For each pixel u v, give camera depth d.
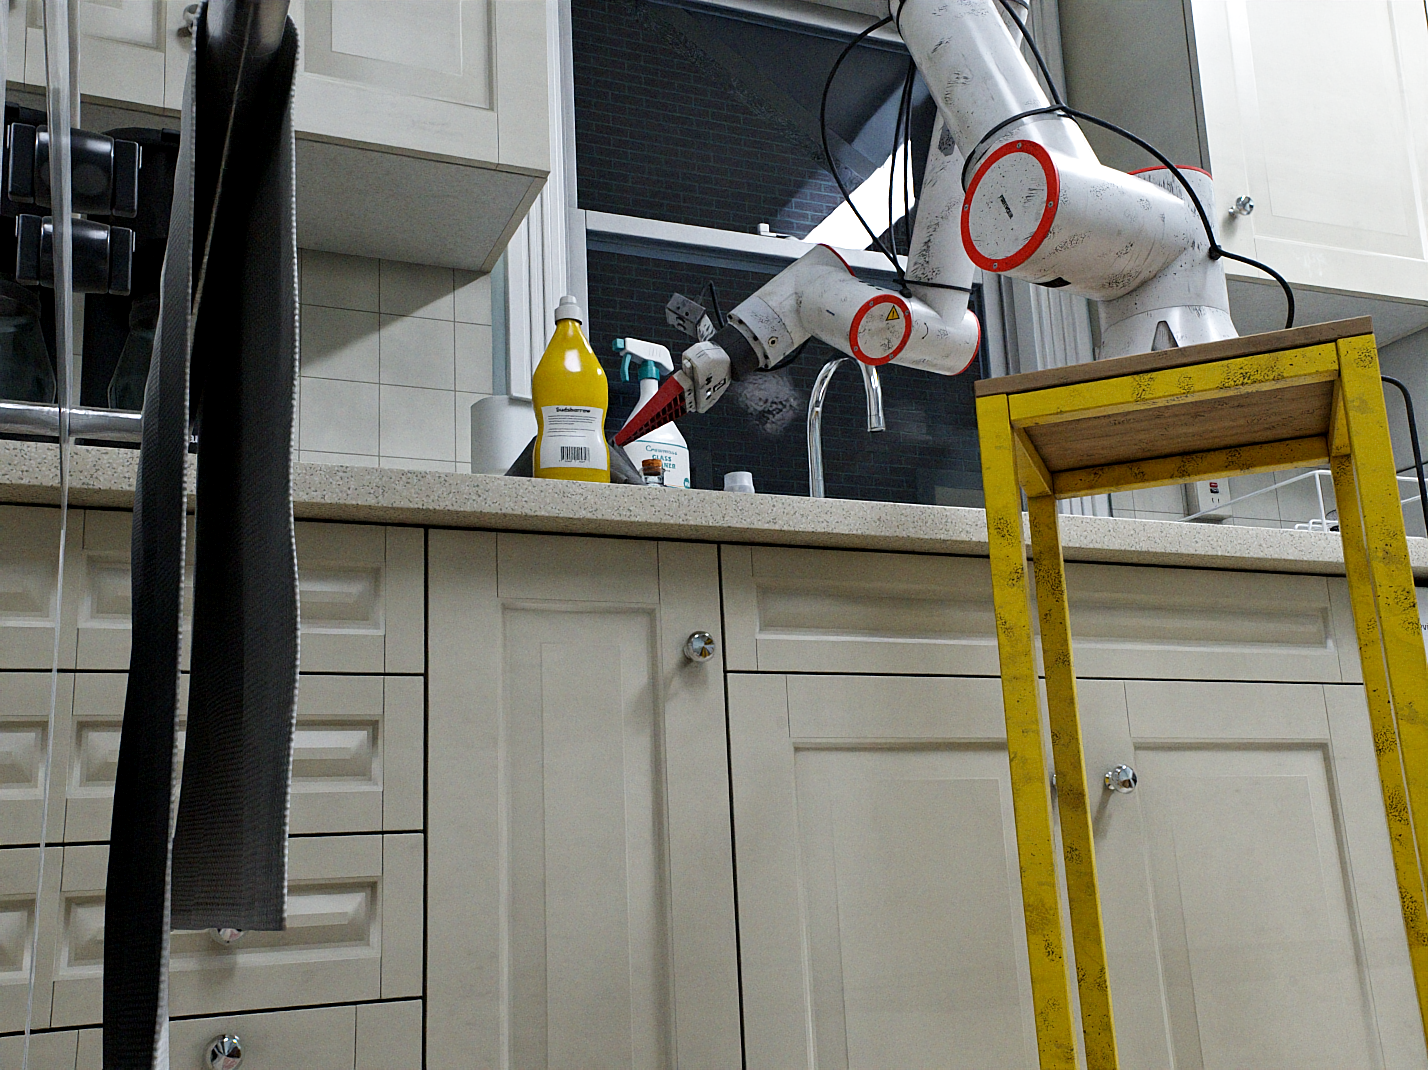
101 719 1.324
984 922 1.622
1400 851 1.355
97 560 1.358
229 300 0.652
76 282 0.805
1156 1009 1.680
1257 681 1.859
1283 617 1.899
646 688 1.538
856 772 1.606
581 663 1.510
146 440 0.600
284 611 0.428
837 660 1.626
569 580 1.525
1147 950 1.694
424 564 1.489
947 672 1.678
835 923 1.554
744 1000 1.493
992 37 1.407
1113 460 1.510
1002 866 1.648
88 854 1.294
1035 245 1.273
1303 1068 1.741
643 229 2.404
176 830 0.691
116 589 1.354
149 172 1.443
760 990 1.502
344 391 2.073
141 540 0.668
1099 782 1.723
